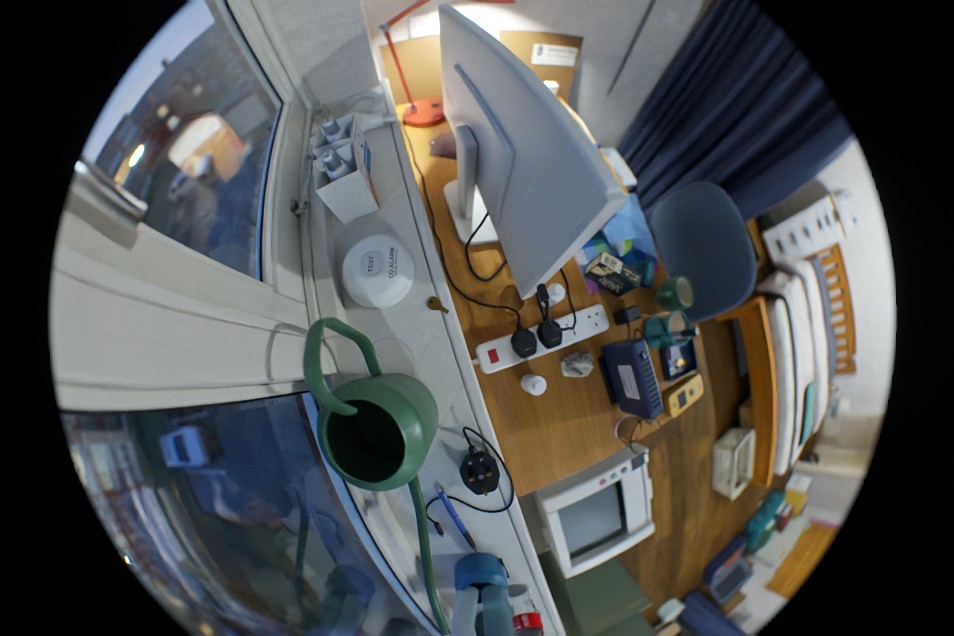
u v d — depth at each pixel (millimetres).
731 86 362
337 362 336
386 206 381
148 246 71
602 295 579
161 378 70
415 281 362
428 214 600
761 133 354
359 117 363
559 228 240
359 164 294
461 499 314
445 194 595
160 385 70
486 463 300
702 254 584
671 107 782
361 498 276
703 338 1330
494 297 571
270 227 261
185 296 103
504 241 444
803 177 259
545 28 506
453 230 594
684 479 1168
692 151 796
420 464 212
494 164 327
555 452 518
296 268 306
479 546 299
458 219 584
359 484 200
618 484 651
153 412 65
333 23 225
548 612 266
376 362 306
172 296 90
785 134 258
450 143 632
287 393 231
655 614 870
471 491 316
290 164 314
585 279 583
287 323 239
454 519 299
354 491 272
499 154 295
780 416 780
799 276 821
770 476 724
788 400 728
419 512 253
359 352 344
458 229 580
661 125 896
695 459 1191
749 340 1062
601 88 826
